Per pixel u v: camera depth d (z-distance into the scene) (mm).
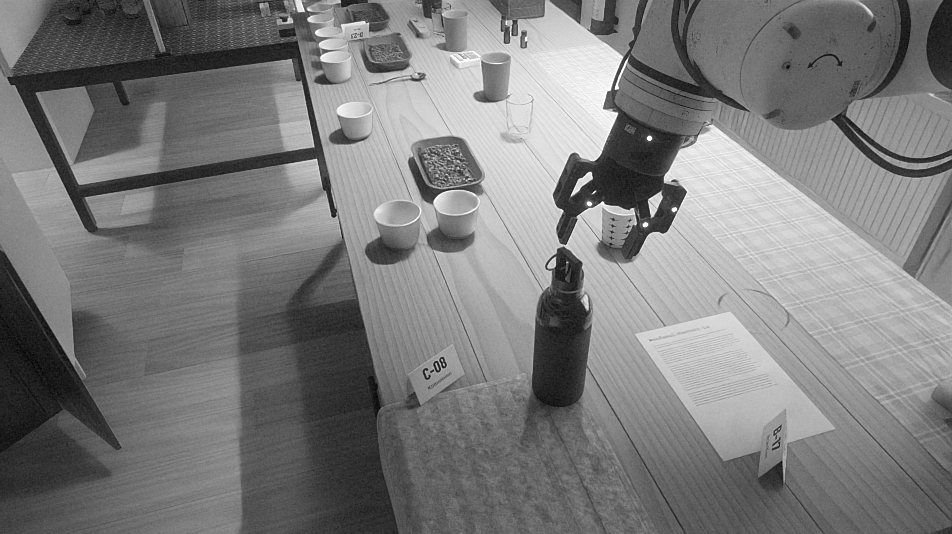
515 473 798
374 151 1463
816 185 2650
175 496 1851
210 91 4105
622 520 746
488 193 1312
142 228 2918
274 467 1918
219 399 2127
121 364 2262
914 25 484
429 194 1315
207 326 2403
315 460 1934
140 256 2753
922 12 482
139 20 2924
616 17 4159
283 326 2393
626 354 955
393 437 843
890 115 2252
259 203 3058
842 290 1054
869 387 895
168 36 2745
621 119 680
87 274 2665
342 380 2179
